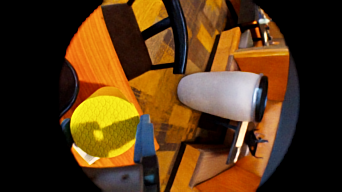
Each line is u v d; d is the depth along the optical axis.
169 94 1.369
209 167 1.507
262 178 1.959
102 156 0.114
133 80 1.042
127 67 0.565
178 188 1.395
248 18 1.449
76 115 0.095
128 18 0.522
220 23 1.978
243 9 1.562
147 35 0.580
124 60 0.549
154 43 1.133
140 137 0.093
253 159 2.288
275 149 2.113
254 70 1.588
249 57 1.351
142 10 0.982
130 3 0.494
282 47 1.057
